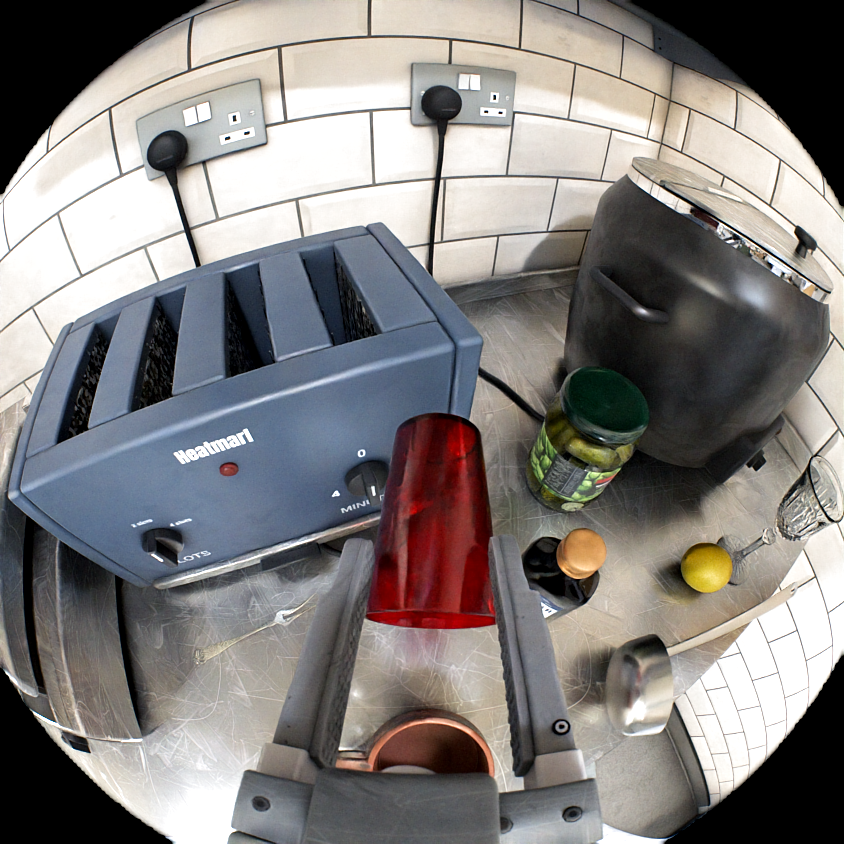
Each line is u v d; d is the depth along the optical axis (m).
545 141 0.437
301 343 0.226
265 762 0.066
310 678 0.095
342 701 0.096
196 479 0.223
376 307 0.249
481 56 0.310
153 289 0.282
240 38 0.205
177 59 0.188
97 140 0.212
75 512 0.192
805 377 0.244
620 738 0.241
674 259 0.251
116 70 0.137
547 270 0.630
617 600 0.328
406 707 0.274
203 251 0.397
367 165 0.399
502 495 0.404
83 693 0.167
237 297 0.320
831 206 0.184
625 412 0.293
